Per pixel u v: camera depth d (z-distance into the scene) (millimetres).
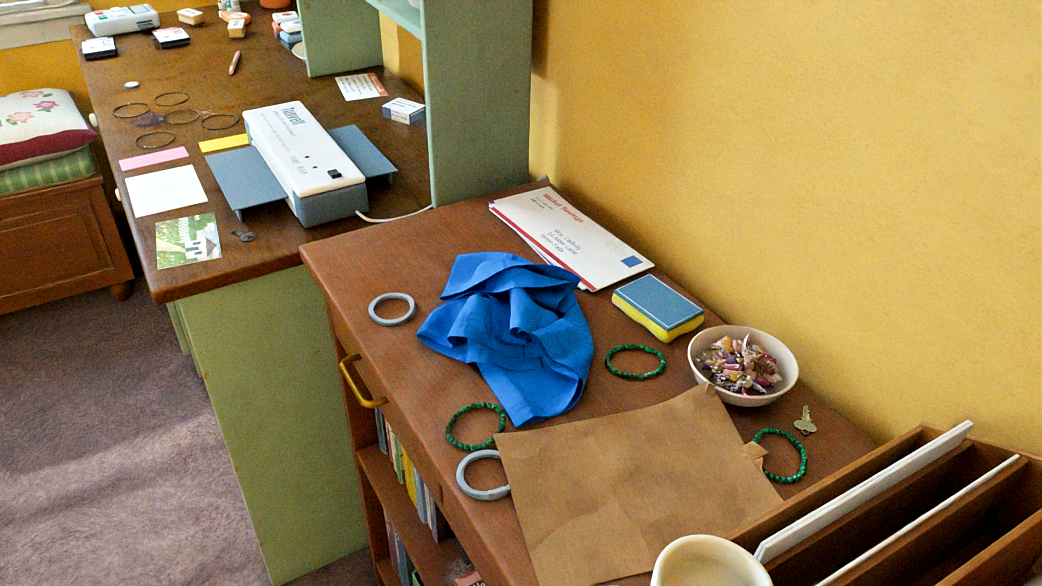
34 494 1658
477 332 829
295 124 1267
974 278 643
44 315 2159
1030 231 590
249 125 1280
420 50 1551
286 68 1657
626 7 939
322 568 1525
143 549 1553
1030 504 609
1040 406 625
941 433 665
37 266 2001
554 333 832
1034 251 592
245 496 1312
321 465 1367
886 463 678
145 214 1157
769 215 833
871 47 663
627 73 977
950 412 704
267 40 1802
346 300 929
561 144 1175
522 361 839
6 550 1544
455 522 804
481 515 679
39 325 2123
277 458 1302
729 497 697
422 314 909
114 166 1285
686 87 888
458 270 971
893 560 541
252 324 1129
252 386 1192
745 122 822
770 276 860
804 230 795
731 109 835
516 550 651
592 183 1130
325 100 1518
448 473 717
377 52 1654
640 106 974
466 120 1116
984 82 587
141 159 1304
